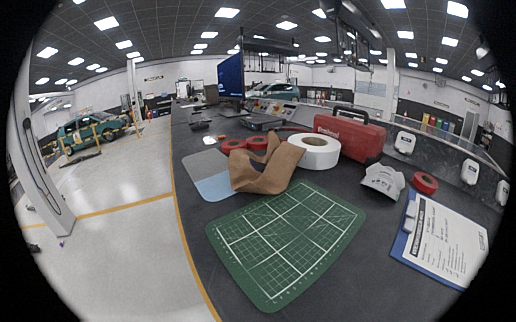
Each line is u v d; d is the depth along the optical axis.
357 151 0.369
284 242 0.184
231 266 0.149
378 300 0.068
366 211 0.217
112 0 0.812
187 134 0.694
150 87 7.202
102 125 3.489
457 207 0.118
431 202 0.174
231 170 0.315
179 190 0.300
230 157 0.325
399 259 0.107
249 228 0.211
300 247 0.173
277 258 0.160
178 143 0.581
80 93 4.252
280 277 0.133
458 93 3.078
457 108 3.471
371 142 0.324
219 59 8.925
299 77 13.239
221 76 1.086
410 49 3.268
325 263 0.143
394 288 0.072
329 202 0.252
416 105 6.457
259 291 0.116
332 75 12.043
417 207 0.180
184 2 2.112
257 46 4.926
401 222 0.166
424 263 0.076
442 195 0.177
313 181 0.323
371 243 0.154
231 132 0.687
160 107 8.033
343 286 0.106
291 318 0.080
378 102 9.128
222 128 0.759
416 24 1.490
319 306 0.089
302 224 0.212
